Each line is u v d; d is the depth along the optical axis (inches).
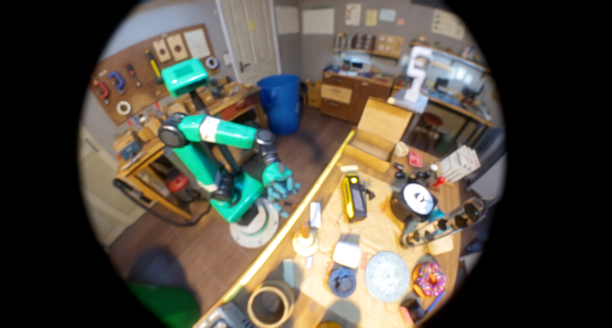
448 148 56.78
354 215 13.86
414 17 43.28
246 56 65.10
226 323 7.14
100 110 25.85
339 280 9.91
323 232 15.59
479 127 48.12
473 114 36.93
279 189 14.84
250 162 70.09
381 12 51.25
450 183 16.91
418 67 39.55
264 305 10.47
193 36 41.08
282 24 71.52
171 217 49.78
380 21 54.75
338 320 8.94
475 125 49.60
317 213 16.80
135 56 28.80
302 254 13.76
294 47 88.69
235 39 55.95
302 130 86.03
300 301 10.66
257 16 57.76
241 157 62.95
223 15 45.44
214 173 22.61
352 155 22.93
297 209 18.00
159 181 53.02
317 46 85.92
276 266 13.31
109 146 31.70
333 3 61.24
